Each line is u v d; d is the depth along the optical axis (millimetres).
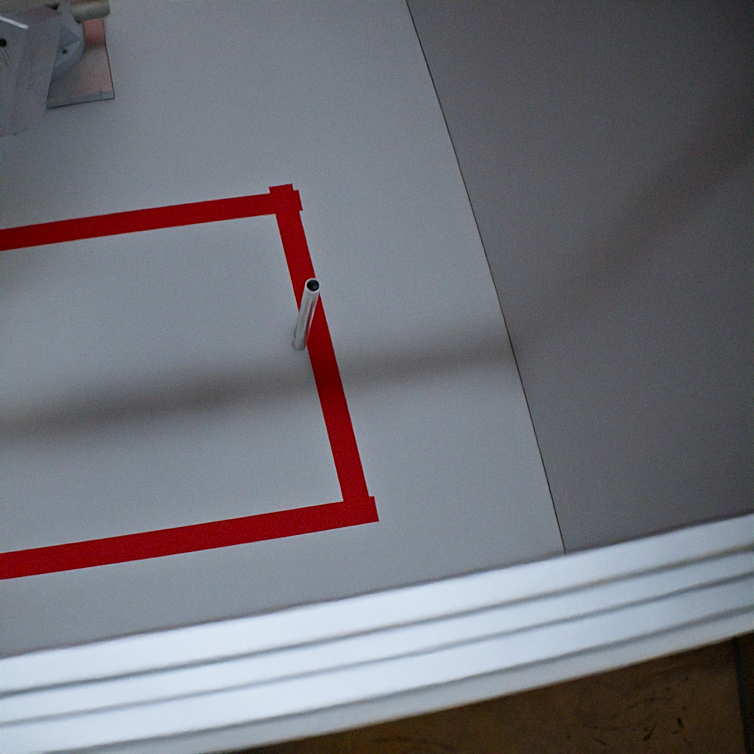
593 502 964
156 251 1141
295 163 1181
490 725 1783
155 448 1072
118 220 1151
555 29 866
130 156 1177
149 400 1088
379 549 1048
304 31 1240
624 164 793
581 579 305
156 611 1021
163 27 1235
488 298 1138
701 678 1817
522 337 1085
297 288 1132
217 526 1049
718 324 696
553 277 977
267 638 297
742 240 647
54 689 296
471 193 1165
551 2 862
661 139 728
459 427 1091
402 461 1077
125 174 1169
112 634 1013
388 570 1042
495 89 1033
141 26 1234
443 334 1122
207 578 1033
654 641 300
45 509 1049
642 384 829
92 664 293
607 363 890
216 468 1068
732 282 669
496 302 1137
